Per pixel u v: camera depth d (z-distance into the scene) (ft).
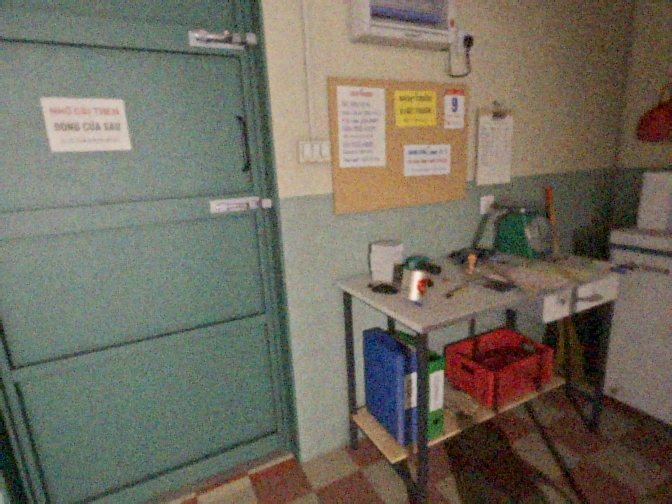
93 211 3.877
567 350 6.415
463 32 5.045
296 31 4.096
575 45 6.114
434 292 4.245
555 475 4.764
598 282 4.629
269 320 4.977
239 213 4.550
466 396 5.341
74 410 4.211
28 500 4.020
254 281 4.884
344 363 5.180
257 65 4.199
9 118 3.525
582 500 4.403
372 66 4.573
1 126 3.510
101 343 4.213
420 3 4.691
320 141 4.374
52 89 3.628
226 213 4.481
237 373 5.007
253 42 4.104
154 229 4.247
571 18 5.961
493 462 5.016
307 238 4.595
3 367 3.772
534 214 5.424
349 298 4.859
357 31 4.229
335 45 4.319
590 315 7.764
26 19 3.388
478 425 5.721
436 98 5.030
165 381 4.603
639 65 6.634
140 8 3.824
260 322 4.925
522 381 5.411
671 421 5.248
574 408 5.983
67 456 4.263
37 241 3.787
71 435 4.243
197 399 4.825
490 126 5.530
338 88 4.385
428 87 4.942
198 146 4.297
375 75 4.613
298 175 4.399
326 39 4.260
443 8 4.640
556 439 5.357
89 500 4.410
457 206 5.593
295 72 4.170
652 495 4.418
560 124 6.294
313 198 4.536
